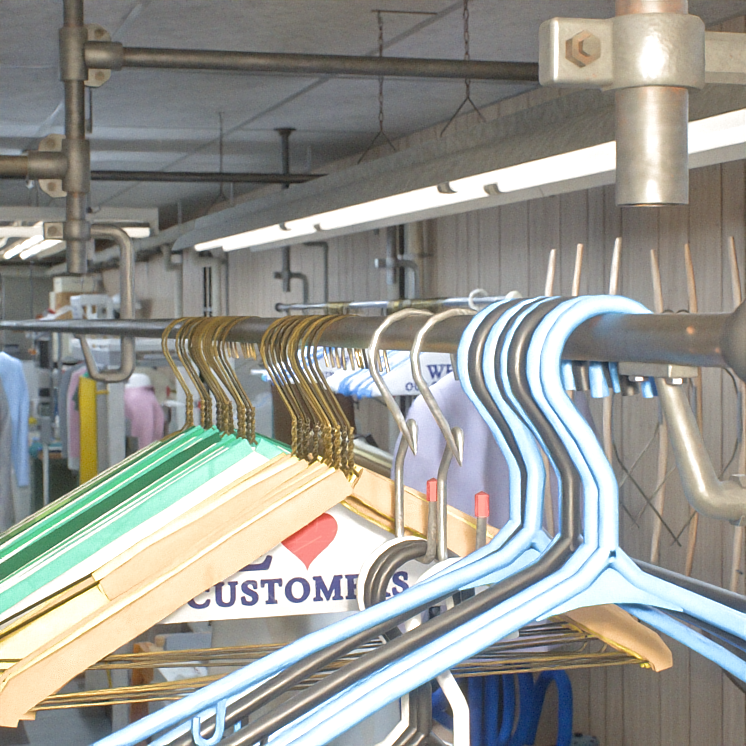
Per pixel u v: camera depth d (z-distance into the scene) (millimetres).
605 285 4133
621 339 625
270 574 1247
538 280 4559
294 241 4674
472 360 724
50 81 4346
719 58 622
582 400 3668
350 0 3275
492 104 4869
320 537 1258
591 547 670
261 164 6734
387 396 879
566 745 3849
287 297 7436
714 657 740
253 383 6979
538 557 702
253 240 4744
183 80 4346
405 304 4148
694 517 3053
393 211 3433
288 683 701
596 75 605
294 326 1059
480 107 4936
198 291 9572
